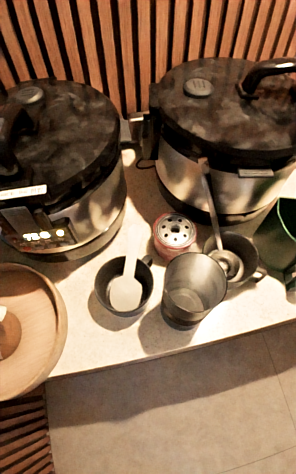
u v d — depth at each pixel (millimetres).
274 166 462
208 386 1251
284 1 520
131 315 528
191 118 450
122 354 530
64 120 445
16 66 548
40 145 414
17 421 903
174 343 540
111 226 575
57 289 587
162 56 610
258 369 1285
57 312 563
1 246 653
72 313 571
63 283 605
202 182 468
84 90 497
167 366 1300
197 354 1327
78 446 1117
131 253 533
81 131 431
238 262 580
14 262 574
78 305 580
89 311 574
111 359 525
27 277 603
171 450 1112
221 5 522
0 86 591
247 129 434
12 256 640
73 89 499
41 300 576
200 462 1084
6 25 464
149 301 536
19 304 571
